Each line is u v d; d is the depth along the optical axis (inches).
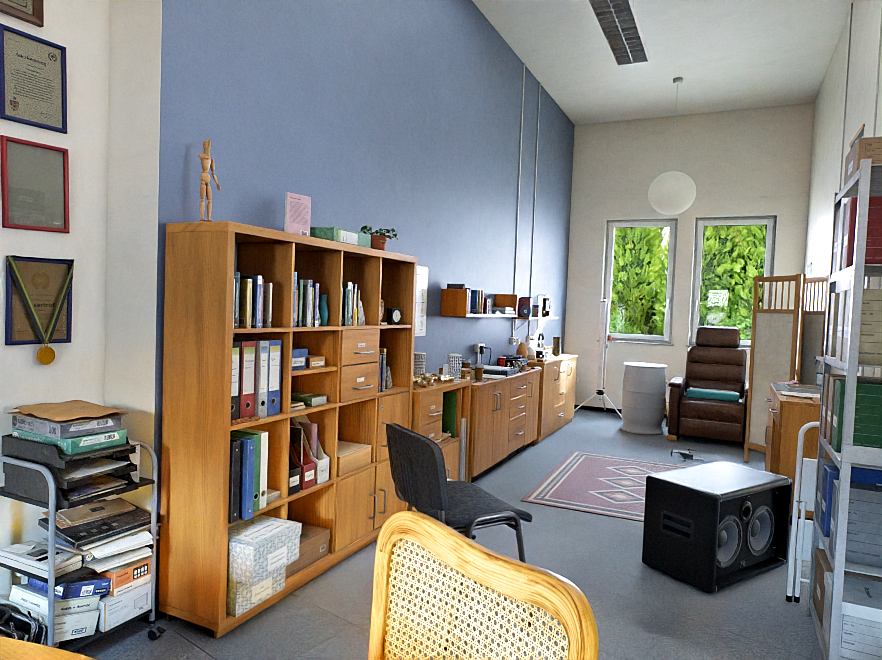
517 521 97.16
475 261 208.68
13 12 83.65
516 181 242.52
